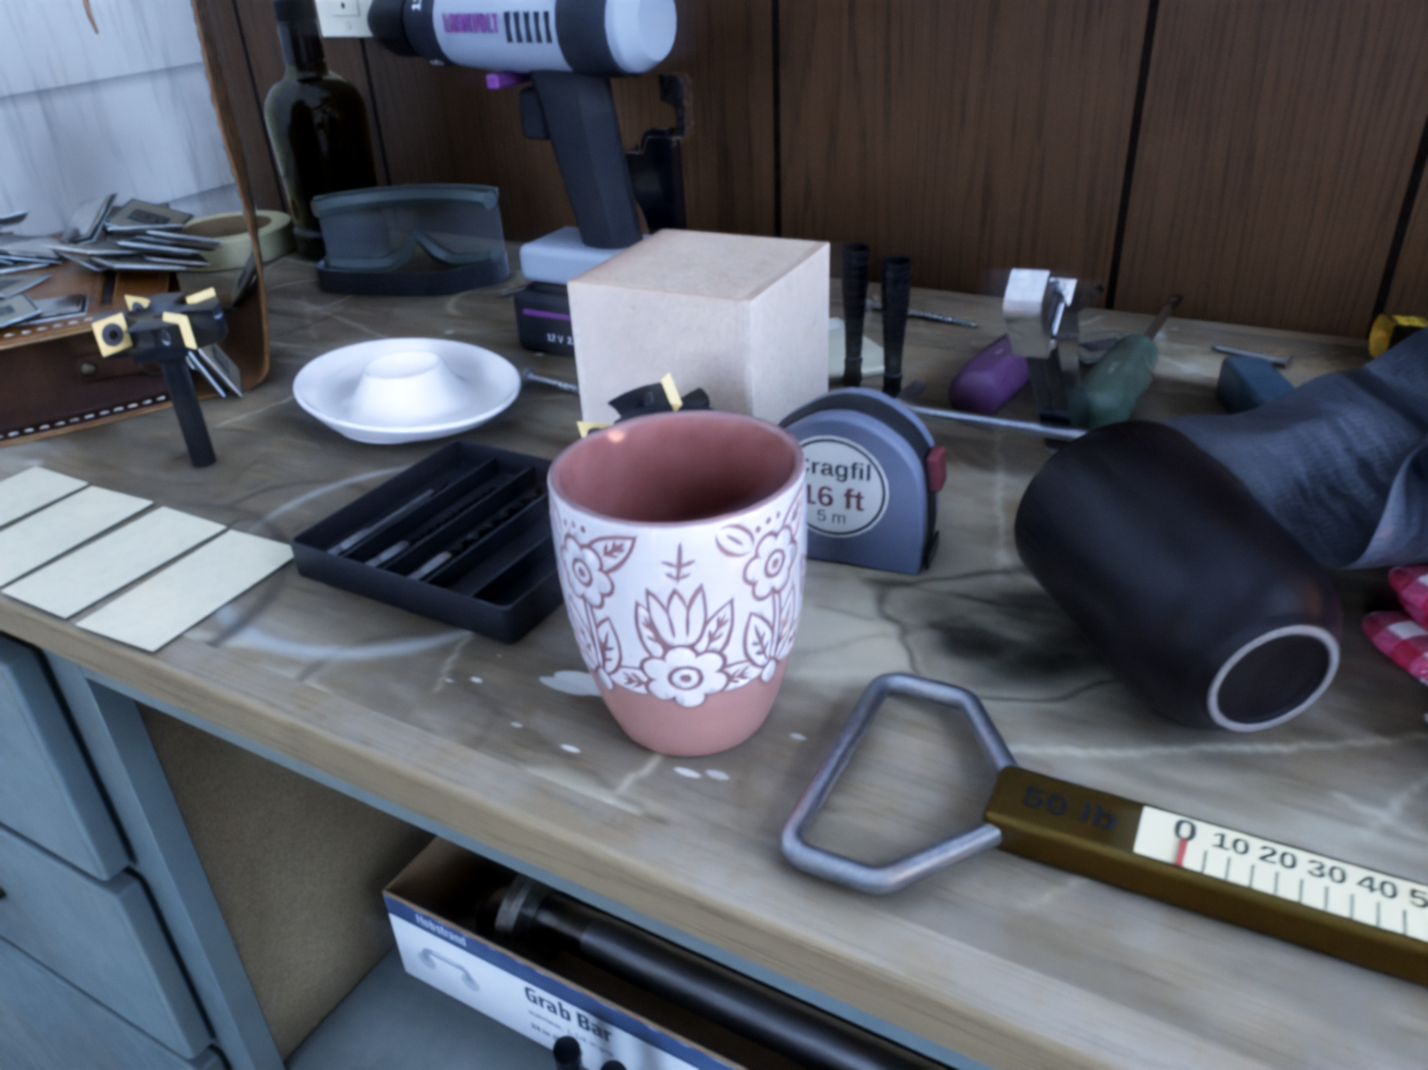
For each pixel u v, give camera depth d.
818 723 0.382
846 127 0.774
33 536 0.528
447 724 0.393
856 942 0.303
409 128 0.975
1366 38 0.603
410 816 0.426
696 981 0.676
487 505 0.514
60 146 0.943
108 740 0.547
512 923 0.709
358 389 0.621
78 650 0.465
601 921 0.718
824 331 0.574
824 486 0.453
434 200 0.852
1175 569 0.341
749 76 0.792
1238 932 0.299
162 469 0.590
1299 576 0.332
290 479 0.571
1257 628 0.326
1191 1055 0.269
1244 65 0.638
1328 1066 0.265
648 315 0.510
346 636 0.444
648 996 0.748
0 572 0.500
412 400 0.607
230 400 0.670
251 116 1.067
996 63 0.704
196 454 0.584
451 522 0.495
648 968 0.690
